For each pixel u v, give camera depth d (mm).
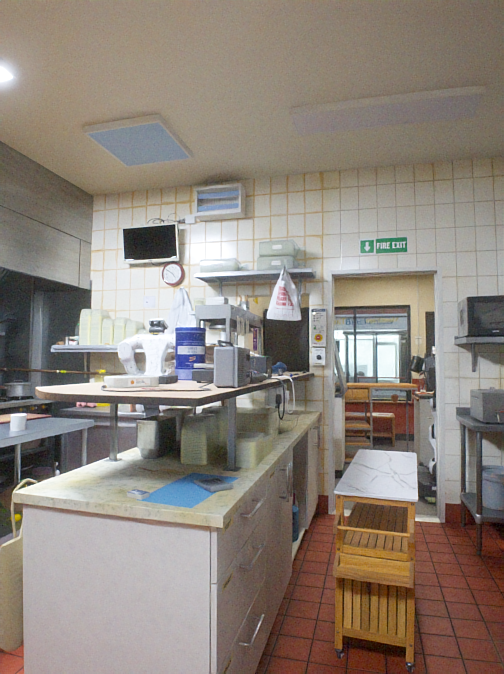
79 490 1394
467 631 1995
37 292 4444
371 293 7312
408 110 2767
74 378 4343
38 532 1352
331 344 3724
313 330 3701
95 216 4389
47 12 2006
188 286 4087
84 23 2086
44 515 1350
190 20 2081
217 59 2371
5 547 1338
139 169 3793
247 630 1501
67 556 1322
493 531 3214
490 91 2608
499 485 2924
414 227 3609
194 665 1201
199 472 1646
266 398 2191
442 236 3549
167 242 4042
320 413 3641
